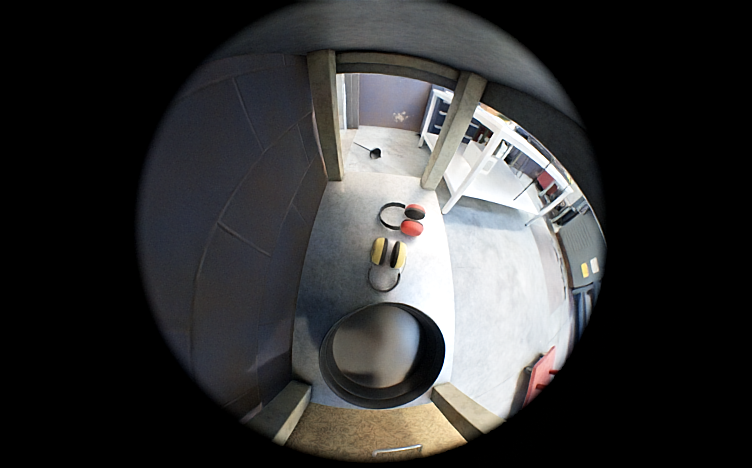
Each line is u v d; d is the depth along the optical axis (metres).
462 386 0.352
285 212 0.391
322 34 0.082
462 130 0.379
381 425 0.150
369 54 0.225
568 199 0.738
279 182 0.337
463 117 0.332
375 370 0.294
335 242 0.524
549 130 0.080
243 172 0.197
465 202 1.063
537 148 0.314
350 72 0.295
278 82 0.184
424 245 0.537
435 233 0.567
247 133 0.174
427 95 1.220
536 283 0.660
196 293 0.089
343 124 1.549
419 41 0.103
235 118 0.129
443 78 0.273
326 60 0.206
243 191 0.208
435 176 0.612
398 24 0.055
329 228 0.553
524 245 0.870
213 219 0.140
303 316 0.377
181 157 0.056
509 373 0.299
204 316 0.090
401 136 1.610
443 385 0.237
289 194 0.402
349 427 0.135
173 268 0.056
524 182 1.567
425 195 0.677
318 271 0.463
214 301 0.122
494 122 0.357
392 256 0.451
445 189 1.120
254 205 0.249
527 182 1.611
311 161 0.527
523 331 0.465
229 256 0.178
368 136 1.541
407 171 1.200
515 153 1.522
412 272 0.480
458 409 0.103
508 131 0.323
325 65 0.221
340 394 0.186
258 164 0.237
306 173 0.502
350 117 1.483
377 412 0.226
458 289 0.696
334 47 0.171
